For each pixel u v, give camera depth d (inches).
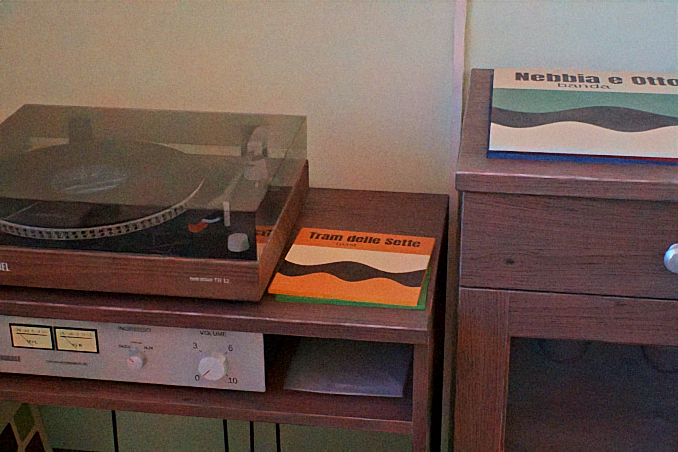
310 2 66.64
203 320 53.91
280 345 62.51
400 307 54.13
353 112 69.03
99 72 70.43
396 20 66.32
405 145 69.41
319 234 60.65
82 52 70.05
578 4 64.39
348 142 69.88
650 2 63.76
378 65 67.59
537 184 51.32
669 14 63.87
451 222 70.57
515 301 54.42
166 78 69.93
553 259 53.22
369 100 68.57
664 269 52.60
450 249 71.34
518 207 52.42
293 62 68.30
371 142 69.66
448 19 65.84
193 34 68.51
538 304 54.30
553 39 65.42
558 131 54.32
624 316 53.89
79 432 82.13
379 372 59.87
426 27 66.23
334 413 56.49
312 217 63.77
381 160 70.04
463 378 56.58
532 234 52.86
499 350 55.63
